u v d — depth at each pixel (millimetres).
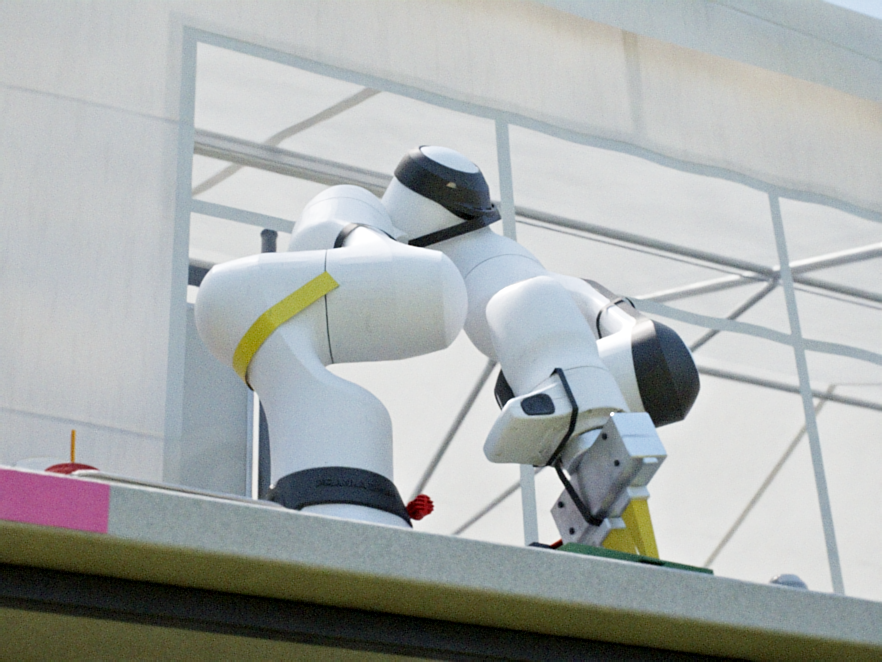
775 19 2912
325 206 1762
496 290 1765
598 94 2686
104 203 2176
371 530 1220
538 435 1449
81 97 2235
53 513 1118
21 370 2016
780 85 2901
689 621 1312
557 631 1317
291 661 1357
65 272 2104
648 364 1559
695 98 2786
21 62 2222
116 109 2252
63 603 1156
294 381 1530
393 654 1270
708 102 2790
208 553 1157
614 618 1295
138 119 2260
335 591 1223
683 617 1309
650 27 2762
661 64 2793
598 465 1426
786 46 2889
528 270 1780
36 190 2142
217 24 2403
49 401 2013
